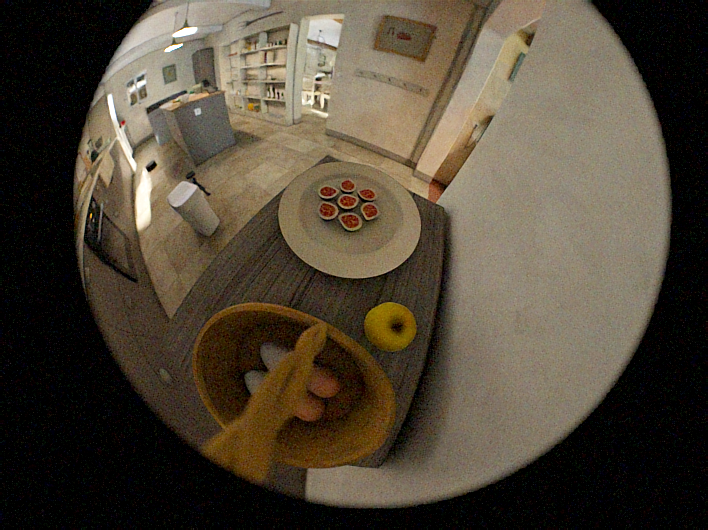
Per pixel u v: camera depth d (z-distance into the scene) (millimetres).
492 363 90
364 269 241
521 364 58
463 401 75
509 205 205
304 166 1759
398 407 107
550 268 91
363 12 964
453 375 123
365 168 435
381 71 1529
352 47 1367
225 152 1571
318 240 271
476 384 84
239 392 58
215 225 909
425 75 1394
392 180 426
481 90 1122
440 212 433
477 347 127
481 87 1099
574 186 82
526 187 172
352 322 198
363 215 315
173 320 74
